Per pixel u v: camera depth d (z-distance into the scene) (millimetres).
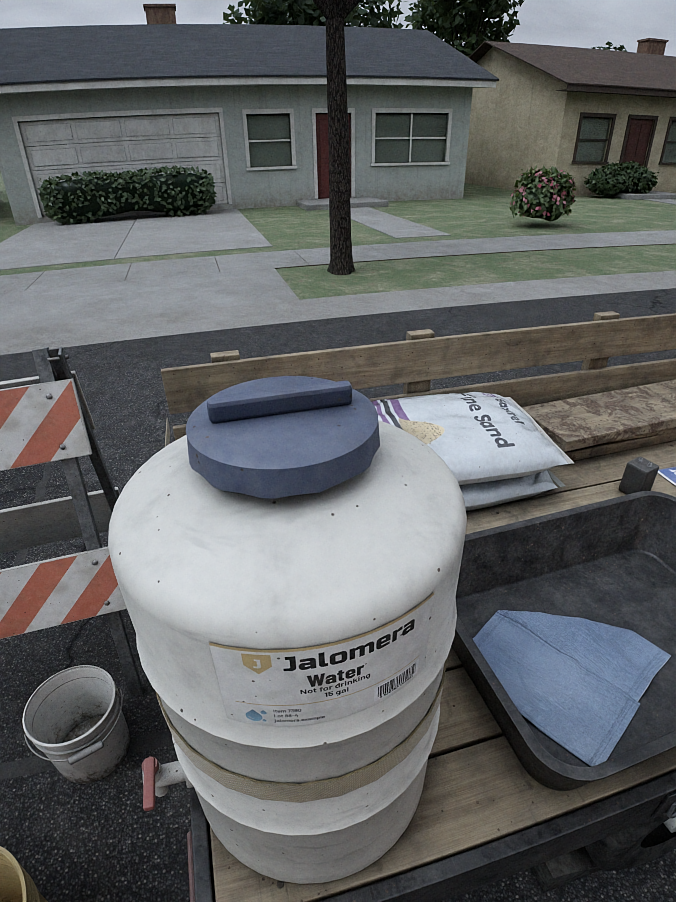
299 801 529
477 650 841
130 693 1580
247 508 448
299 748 478
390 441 560
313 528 434
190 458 471
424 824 751
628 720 870
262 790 522
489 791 788
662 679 937
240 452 431
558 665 965
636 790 779
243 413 477
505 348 1641
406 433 619
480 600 1118
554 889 1142
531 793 783
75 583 1420
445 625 517
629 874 1158
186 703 483
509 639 1025
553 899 1125
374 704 469
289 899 672
